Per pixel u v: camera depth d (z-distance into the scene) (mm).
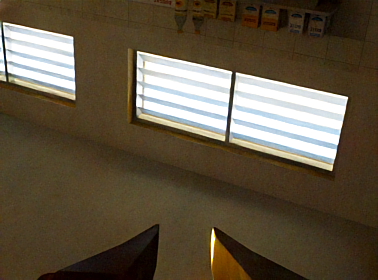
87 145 4161
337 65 3083
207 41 3412
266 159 3606
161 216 3358
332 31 3019
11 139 4176
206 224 3309
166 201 3515
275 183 3599
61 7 3851
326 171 3463
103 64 3879
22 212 3306
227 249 203
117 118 4021
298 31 2910
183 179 3782
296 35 3126
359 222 3420
